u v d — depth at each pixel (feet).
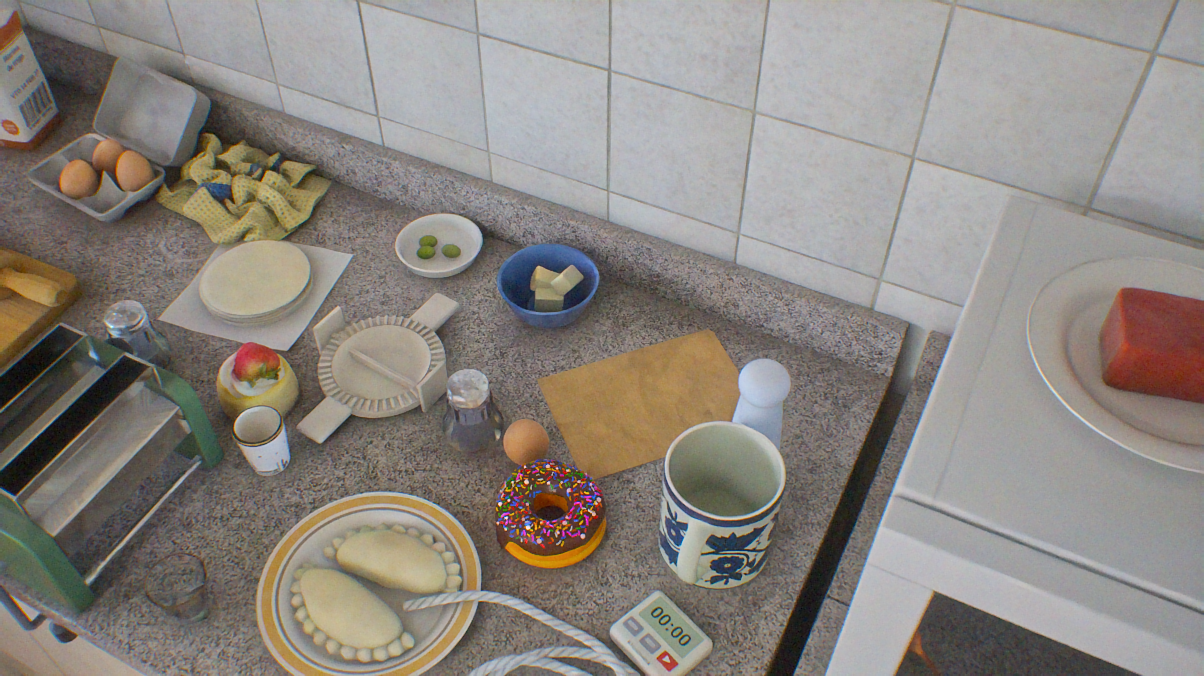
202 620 3.032
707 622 3.016
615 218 3.828
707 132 3.372
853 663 2.516
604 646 2.916
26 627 3.200
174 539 3.216
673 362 3.681
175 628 3.015
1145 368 2.249
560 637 2.989
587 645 2.972
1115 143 2.763
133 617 3.039
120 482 3.002
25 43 4.364
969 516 2.137
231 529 3.240
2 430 2.966
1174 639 1.951
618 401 3.565
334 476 3.372
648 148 3.534
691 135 3.411
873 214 3.279
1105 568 2.051
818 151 3.220
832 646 2.891
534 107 3.654
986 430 2.280
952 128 2.955
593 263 3.785
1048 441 2.258
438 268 3.982
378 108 4.042
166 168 4.449
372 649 2.898
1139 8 2.508
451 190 4.052
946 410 2.318
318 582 2.990
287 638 2.927
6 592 3.077
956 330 2.487
